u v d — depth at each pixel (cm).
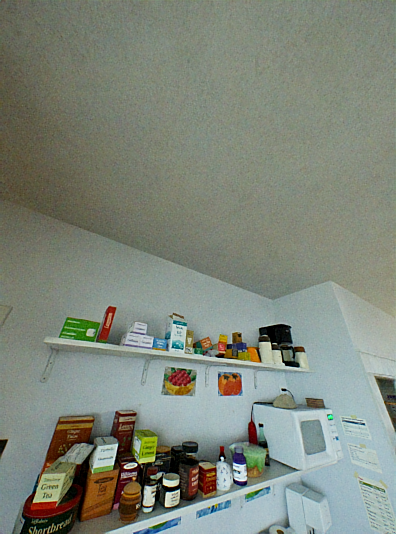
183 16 47.1
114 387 95.1
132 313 115.0
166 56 53.1
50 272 99.5
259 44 50.4
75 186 91.8
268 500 115.8
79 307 100.5
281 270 151.1
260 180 84.5
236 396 132.5
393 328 213.6
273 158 75.9
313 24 47.2
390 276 151.1
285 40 49.6
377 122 64.0
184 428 105.6
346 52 50.9
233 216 103.8
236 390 134.2
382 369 141.3
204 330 139.7
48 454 68.2
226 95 59.8
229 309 163.1
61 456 67.0
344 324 142.6
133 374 102.2
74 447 67.0
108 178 87.2
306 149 72.4
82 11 47.2
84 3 46.1
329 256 131.6
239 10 45.9
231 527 99.2
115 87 59.4
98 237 122.3
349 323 146.5
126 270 124.1
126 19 47.9
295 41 49.7
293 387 159.4
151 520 62.2
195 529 90.6
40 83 59.4
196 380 120.8
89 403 87.3
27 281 92.5
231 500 104.3
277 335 154.1
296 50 51.0
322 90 57.7
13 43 52.4
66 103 63.5
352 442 119.1
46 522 51.6
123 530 57.8
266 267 148.2
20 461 70.0
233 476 87.4
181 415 107.4
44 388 81.1
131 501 61.9
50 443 70.0
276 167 79.0
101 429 86.1
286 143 70.9
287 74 55.1
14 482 67.4
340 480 118.3
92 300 105.4
